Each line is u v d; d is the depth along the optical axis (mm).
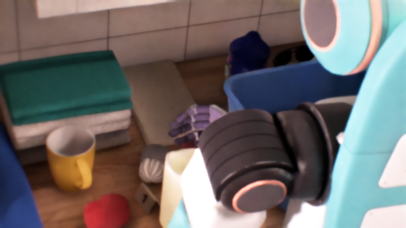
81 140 1276
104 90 1289
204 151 788
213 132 780
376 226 808
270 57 1729
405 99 658
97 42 1524
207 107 1235
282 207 1290
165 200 1188
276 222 1274
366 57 710
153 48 1606
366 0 686
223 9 1629
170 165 1177
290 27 1766
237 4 1639
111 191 1286
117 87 1301
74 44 1500
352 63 722
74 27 1473
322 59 754
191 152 1190
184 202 843
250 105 1451
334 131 770
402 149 716
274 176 744
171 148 1405
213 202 772
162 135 1418
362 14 690
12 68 1310
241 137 759
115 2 1039
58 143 1267
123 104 1308
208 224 794
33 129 1255
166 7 1550
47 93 1260
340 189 749
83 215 1230
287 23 1753
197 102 1541
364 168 726
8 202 1182
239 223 808
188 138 1277
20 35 1426
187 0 1565
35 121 1248
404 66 623
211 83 1607
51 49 1481
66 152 1290
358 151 703
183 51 1653
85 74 1319
